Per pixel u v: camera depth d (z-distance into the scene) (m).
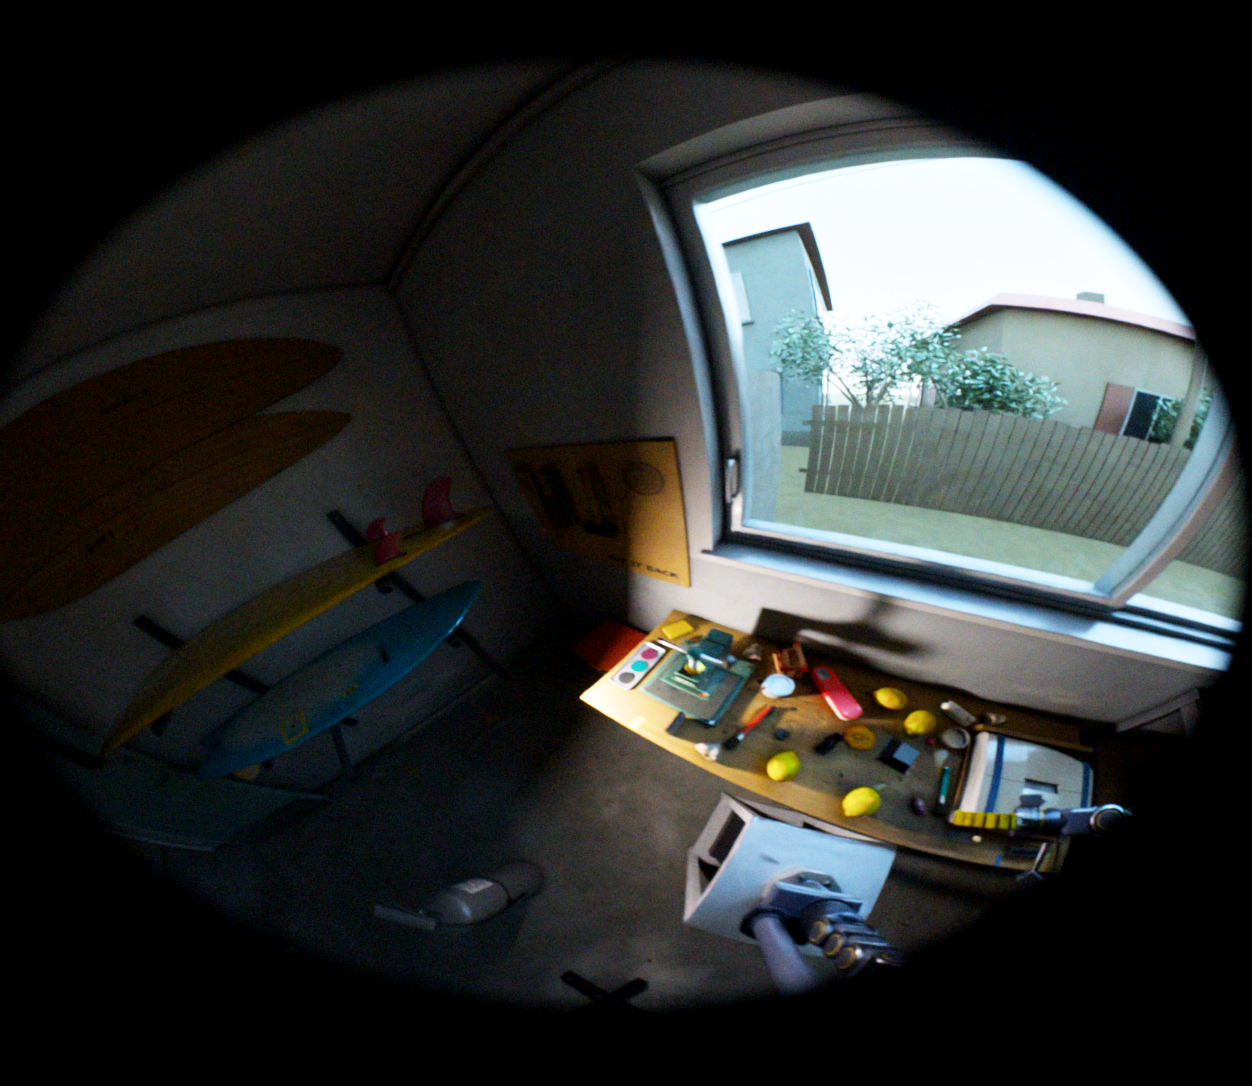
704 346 0.437
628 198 0.206
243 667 0.664
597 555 1.134
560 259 0.363
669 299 0.348
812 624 0.665
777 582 0.658
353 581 0.657
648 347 0.445
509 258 0.404
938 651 0.429
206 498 0.535
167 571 0.454
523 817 0.796
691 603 0.975
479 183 0.228
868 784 0.322
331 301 0.566
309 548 0.866
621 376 0.529
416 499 1.162
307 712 0.593
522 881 0.409
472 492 1.361
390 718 1.225
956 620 0.371
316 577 0.723
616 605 1.420
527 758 1.133
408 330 0.835
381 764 1.061
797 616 0.685
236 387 0.490
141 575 0.375
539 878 0.465
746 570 0.702
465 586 1.186
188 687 0.278
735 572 0.733
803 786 0.378
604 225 0.268
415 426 1.049
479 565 1.509
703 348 0.436
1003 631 0.296
